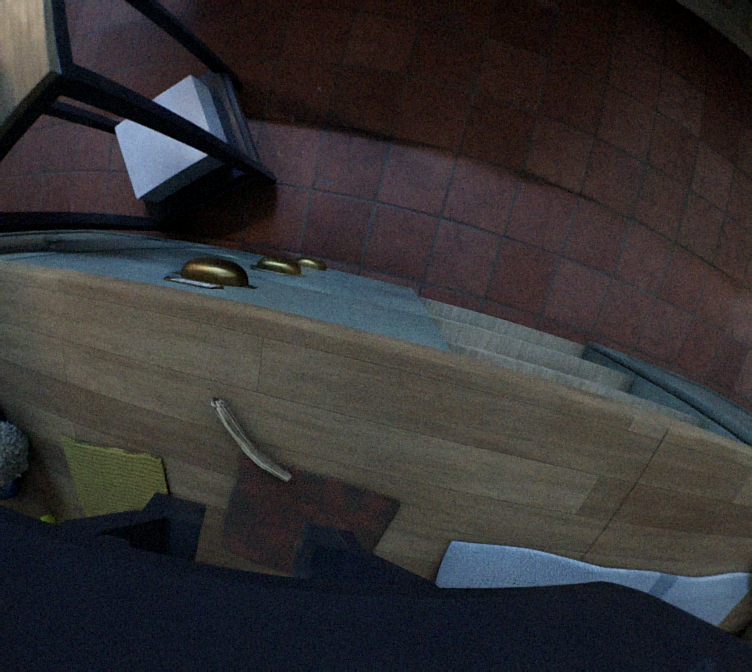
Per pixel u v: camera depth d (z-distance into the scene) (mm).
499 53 726
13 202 1015
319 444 243
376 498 253
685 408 533
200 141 534
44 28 172
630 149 779
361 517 262
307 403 230
